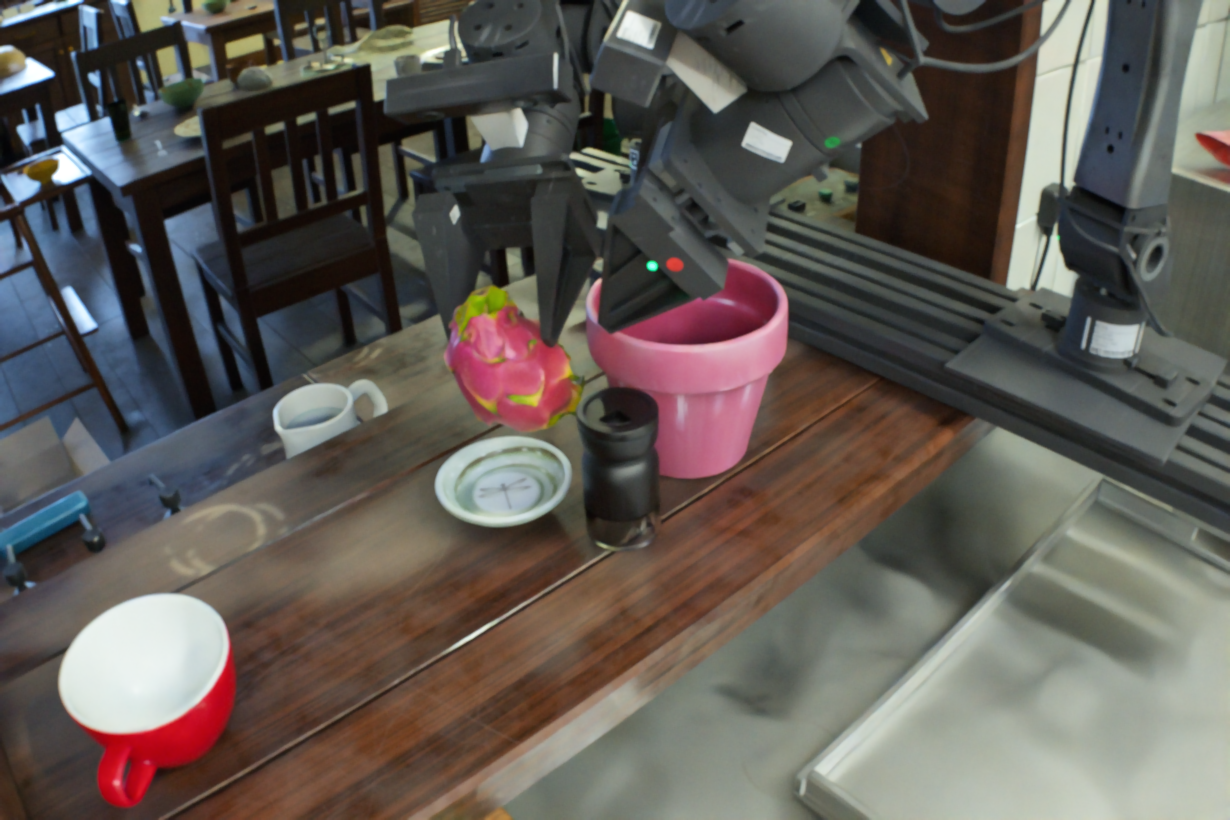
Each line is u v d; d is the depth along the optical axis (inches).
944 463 29.75
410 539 26.05
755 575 24.53
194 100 105.56
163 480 38.10
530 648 22.70
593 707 21.42
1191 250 36.87
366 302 103.71
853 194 48.54
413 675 22.18
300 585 24.58
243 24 159.50
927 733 26.12
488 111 24.31
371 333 116.20
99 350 116.26
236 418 41.81
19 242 91.09
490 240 27.32
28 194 85.53
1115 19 22.85
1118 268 25.35
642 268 20.73
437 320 48.55
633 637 22.92
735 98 18.87
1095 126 24.64
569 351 34.02
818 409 30.58
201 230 147.83
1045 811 23.50
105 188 106.85
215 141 77.01
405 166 150.66
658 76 16.70
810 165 19.07
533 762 20.70
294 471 28.71
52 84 191.92
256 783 19.32
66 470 93.39
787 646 29.59
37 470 90.64
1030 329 30.05
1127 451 26.16
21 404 106.08
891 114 18.13
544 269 24.52
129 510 36.46
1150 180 24.04
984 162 33.49
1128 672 27.24
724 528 26.08
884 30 18.34
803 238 38.00
